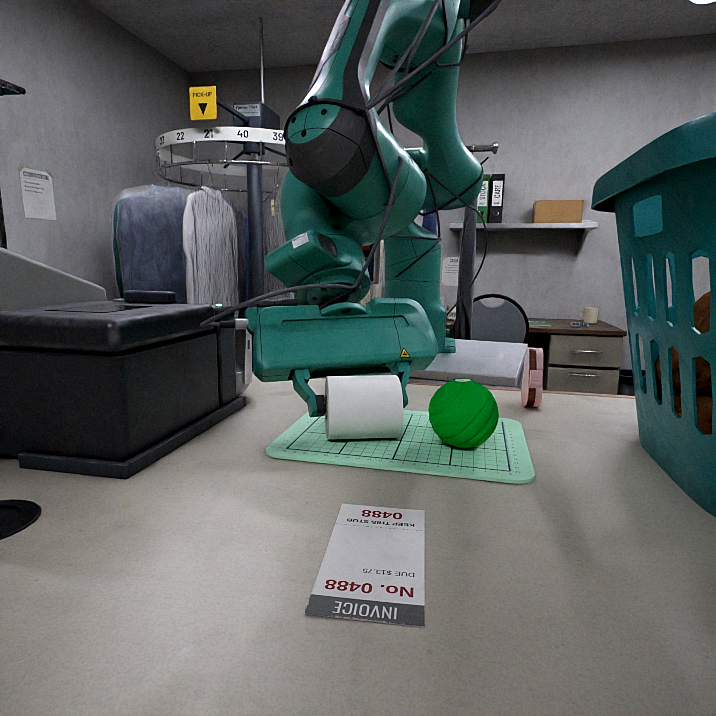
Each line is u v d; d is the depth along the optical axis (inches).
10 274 23.79
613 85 126.80
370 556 12.17
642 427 19.59
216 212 99.47
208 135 95.44
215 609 10.29
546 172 133.25
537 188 134.35
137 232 100.24
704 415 15.32
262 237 117.70
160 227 104.11
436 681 8.61
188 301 92.09
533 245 136.95
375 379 19.40
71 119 107.18
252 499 15.02
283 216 24.10
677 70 123.53
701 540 13.23
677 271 14.45
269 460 17.98
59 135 104.34
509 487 16.11
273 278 103.28
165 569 11.59
